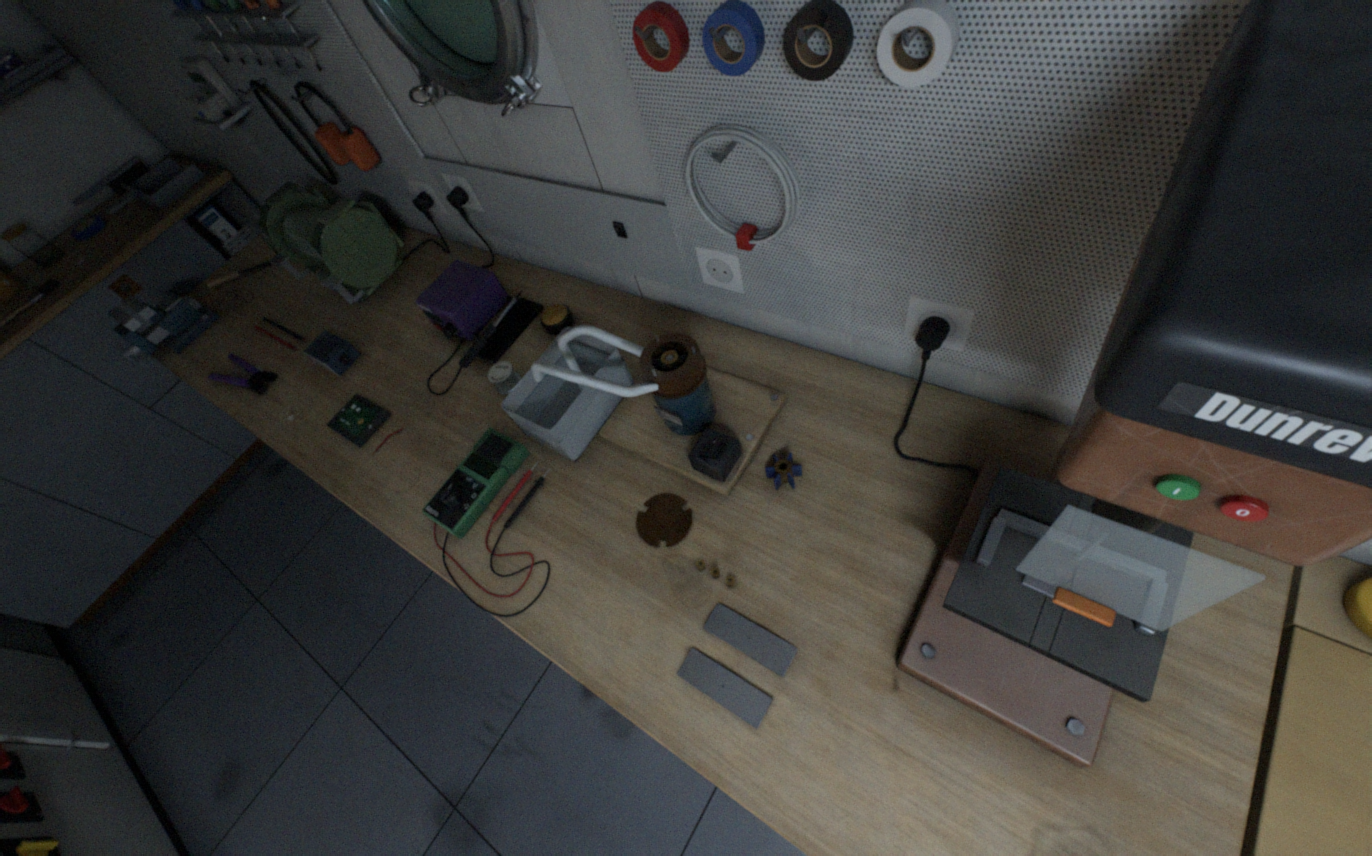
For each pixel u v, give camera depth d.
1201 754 0.584
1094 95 0.482
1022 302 0.678
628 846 1.409
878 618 0.729
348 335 1.353
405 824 1.567
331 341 1.274
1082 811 0.583
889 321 0.824
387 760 1.673
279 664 1.940
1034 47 0.479
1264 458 0.271
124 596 2.292
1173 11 0.417
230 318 1.531
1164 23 0.424
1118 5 0.430
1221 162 0.273
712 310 1.069
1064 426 0.801
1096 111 0.490
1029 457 0.790
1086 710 0.603
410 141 1.169
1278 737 0.649
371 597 1.991
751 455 0.893
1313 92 0.280
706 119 0.720
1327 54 0.291
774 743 0.685
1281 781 0.629
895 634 0.714
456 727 1.673
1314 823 0.606
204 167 2.120
